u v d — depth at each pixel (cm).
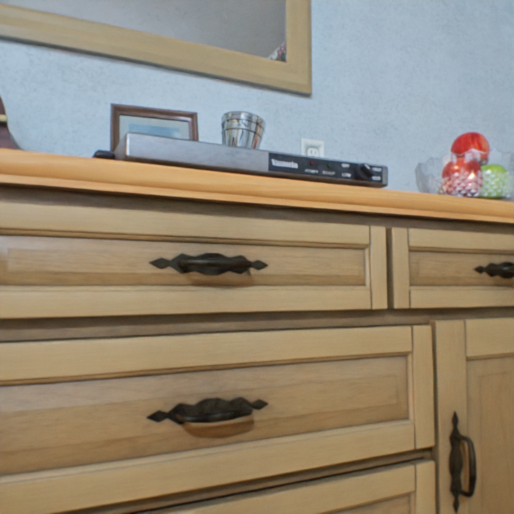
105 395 56.5
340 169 74.4
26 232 54.0
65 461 54.4
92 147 105.0
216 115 117.6
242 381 63.7
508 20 165.6
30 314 53.3
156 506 59.6
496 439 82.0
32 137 100.1
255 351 64.2
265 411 64.4
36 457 53.0
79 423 54.8
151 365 58.4
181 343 60.1
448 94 150.8
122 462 56.8
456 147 98.6
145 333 60.4
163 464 58.2
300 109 127.8
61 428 53.9
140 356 57.9
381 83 139.8
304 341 67.4
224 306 62.8
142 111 98.5
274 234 66.5
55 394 54.4
